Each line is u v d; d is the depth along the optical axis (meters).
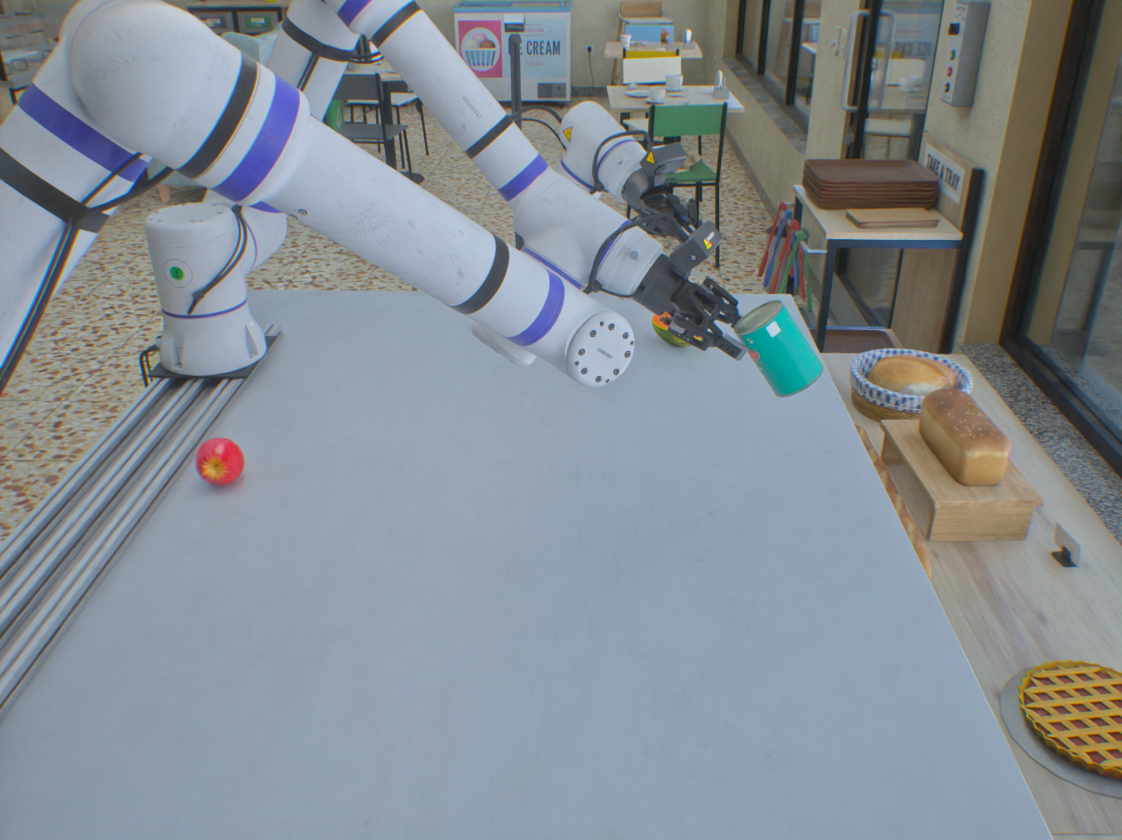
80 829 0.957
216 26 8.883
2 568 1.298
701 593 1.287
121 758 1.039
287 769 1.026
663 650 1.189
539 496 1.501
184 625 1.233
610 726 1.079
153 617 1.247
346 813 0.976
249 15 8.831
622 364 1.215
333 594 1.288
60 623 1.206
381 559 1.357
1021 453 2.241
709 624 1.232
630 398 1.797
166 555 1.367
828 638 1.207
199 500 1.494
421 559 1.357
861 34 3.972
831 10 4.397
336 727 1.079
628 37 7.137
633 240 1.289
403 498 1.497
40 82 0.936
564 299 1.154
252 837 0.950
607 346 1.191
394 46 1.563
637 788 1.002
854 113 4.095
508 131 1.626
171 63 0.822
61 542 1.343
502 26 8.714
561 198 1.294
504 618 1.244
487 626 1.230
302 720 1.088
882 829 0.955
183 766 1.029
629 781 1.011
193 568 1.340
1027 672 1.555
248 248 1.841
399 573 1.329
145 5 0.837
